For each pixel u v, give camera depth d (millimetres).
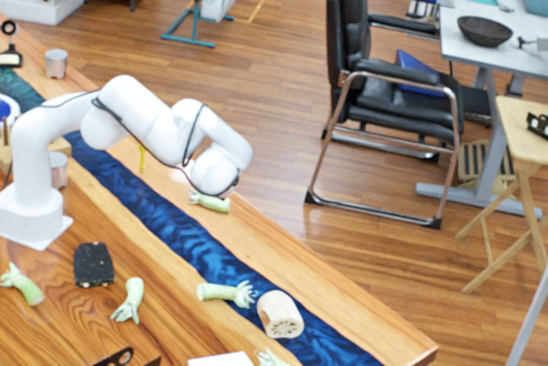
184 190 1902
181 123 1374
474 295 2942
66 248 1644
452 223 3358
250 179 3438
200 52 4584
